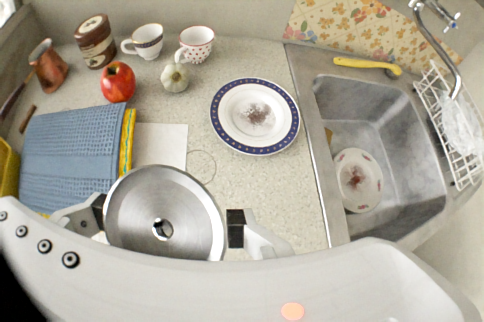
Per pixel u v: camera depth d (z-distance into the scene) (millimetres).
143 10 295
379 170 515
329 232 242
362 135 594
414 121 482
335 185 287
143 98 268
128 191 77
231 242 83
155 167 87
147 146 232
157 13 314
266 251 65
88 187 148
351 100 521
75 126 174
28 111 142
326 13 385
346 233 247
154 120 256
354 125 607
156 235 80
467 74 537
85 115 189
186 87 303
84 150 167
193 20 355
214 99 284
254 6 356
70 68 237
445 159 423
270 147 270
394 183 526
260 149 264
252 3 349
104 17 224
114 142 191
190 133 265
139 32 283
